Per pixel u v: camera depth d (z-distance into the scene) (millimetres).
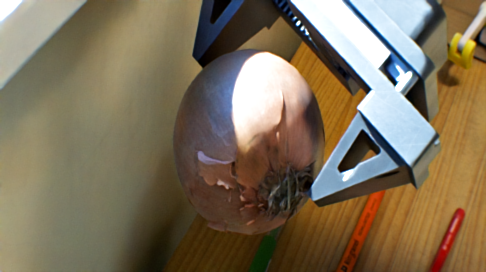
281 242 600
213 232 597
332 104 704
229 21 378
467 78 752
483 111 725
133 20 432
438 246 617
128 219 529
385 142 327
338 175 342
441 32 342
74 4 304
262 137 341
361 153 359
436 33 337
